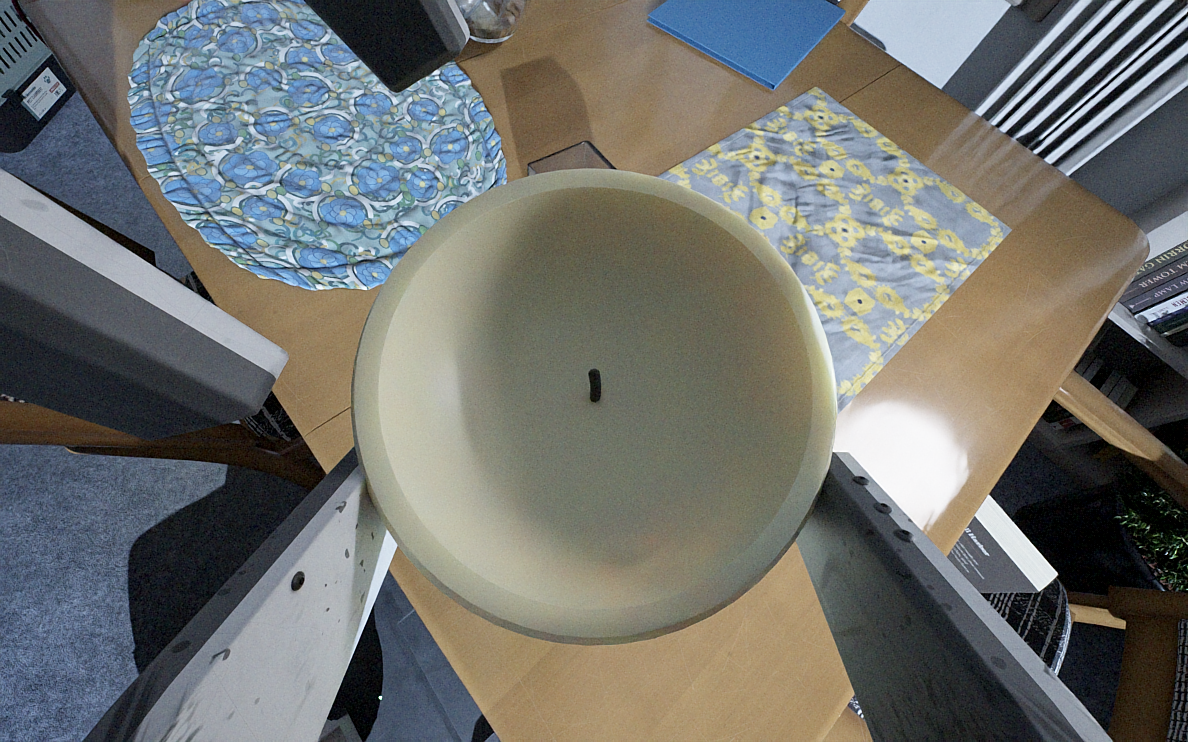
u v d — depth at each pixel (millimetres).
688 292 112
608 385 115
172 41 588
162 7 620
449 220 96
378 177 537
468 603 76
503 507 97
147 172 505
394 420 88
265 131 546
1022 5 1139
